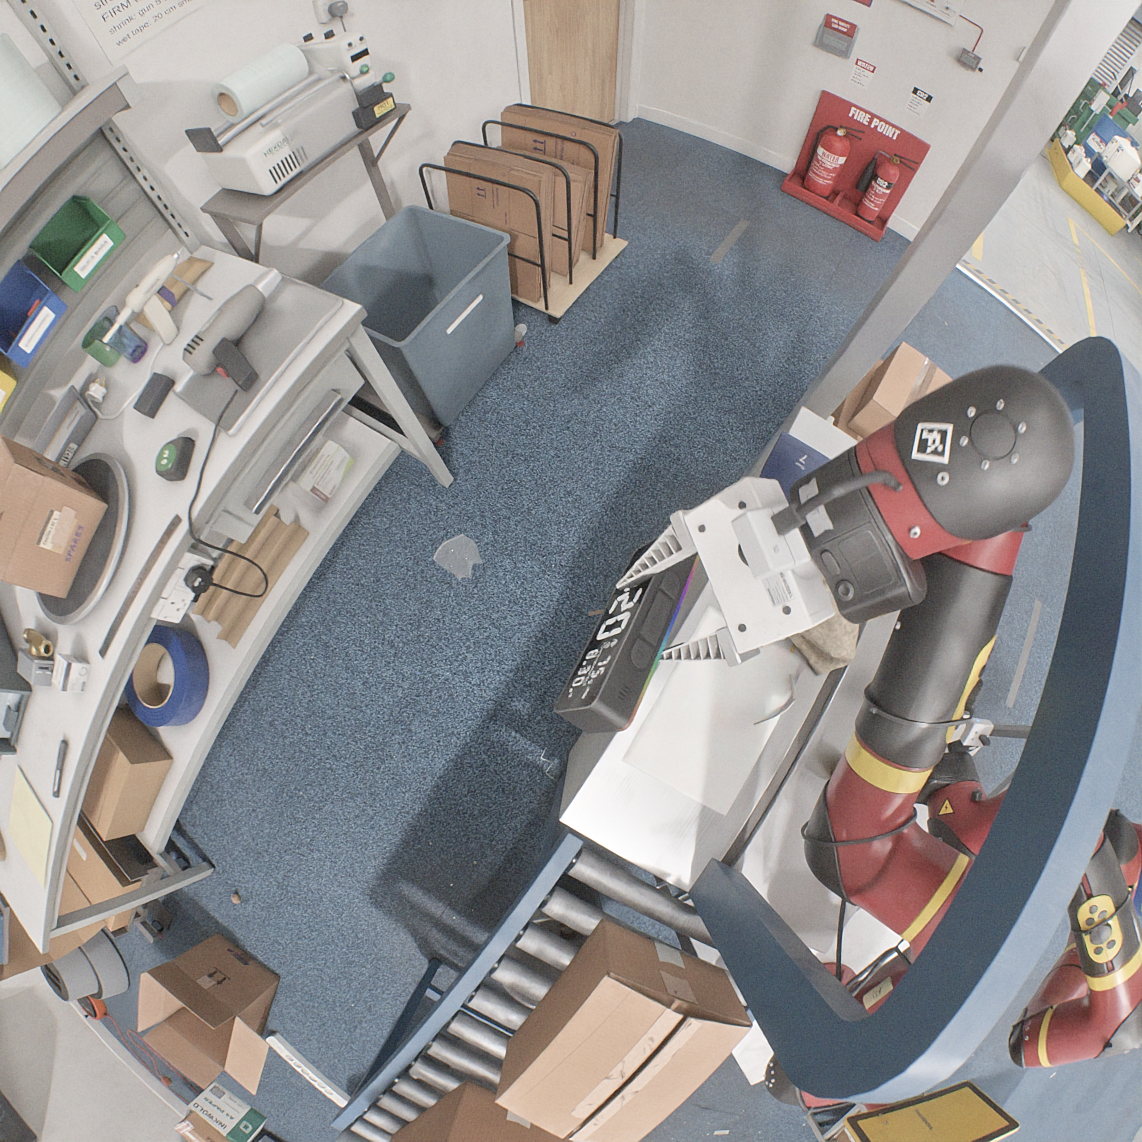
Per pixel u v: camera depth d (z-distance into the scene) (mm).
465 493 1663
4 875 512
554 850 705
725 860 688
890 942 732
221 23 441
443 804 1437
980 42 738
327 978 1276
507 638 1554
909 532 240
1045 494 187
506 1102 437
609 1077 437
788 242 1951
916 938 314
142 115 490
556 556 1612
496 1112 516
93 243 502
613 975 499
